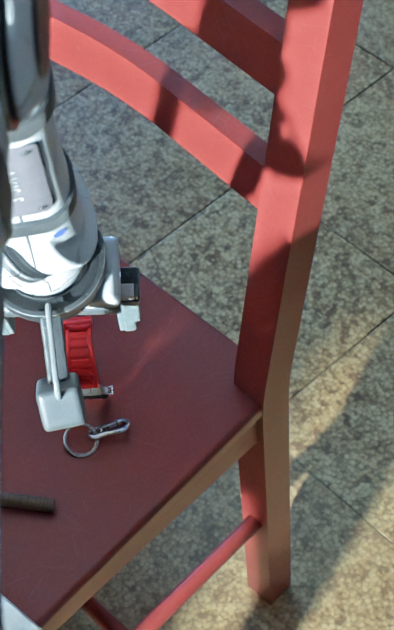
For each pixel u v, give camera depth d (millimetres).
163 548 1574
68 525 1094
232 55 959
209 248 1846
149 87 1060
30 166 559
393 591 1518
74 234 662
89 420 1155
